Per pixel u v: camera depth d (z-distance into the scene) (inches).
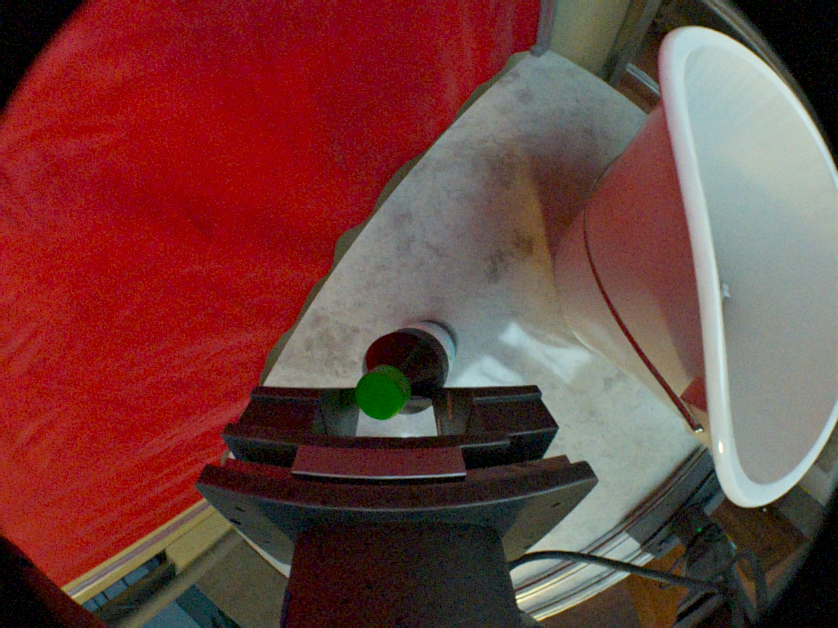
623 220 4.05
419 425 13.84
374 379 5.41
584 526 11.65
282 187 7.82
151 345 6.61
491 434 2.42
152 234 4.58
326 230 12.47
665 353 3.34
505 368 12.32
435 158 12.05
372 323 13.92
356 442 2.31
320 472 1.97
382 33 4.73
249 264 8.89
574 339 11.25
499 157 11.18
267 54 3.60
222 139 4.58
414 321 13.30
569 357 11.40
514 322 11.99
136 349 6.02
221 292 8.76
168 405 9.42
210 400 12.56
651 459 10.23
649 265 3.30
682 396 2.46
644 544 8.90
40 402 2.44
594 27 13.40
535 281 11.51
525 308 11.78
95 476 5.42
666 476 9.86
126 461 7.52
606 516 11.20
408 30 5.07
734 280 5.36
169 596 19.19
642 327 4.03
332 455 2.15
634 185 3.42
